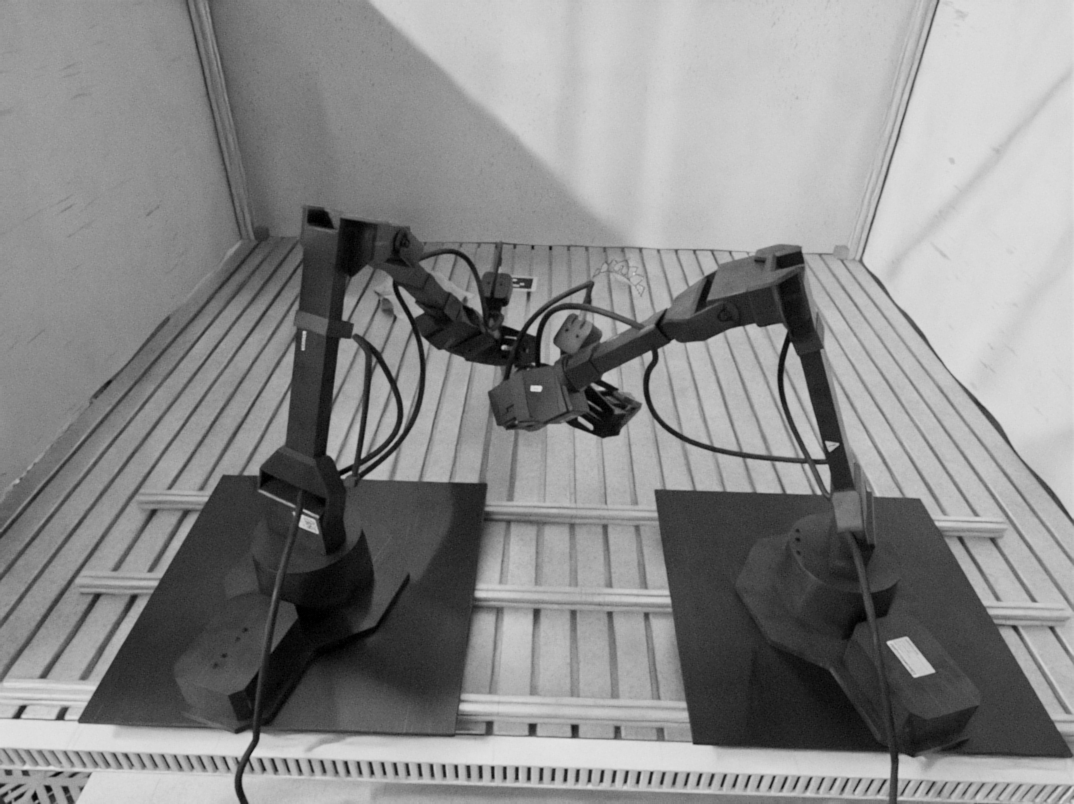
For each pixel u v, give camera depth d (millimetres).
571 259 1737
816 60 1548
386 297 1471
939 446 1168
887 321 1532
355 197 1747
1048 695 801
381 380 1285
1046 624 876
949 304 1376
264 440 1136
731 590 878
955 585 893
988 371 1255
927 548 944
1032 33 1165
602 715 747
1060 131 1090
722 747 745
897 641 757
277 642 738
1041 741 728
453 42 1546
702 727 731
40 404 1099
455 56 1562
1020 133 1181
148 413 1187
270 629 638
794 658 801
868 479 1098
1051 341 1098
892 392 1312
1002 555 983
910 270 1533
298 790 1215
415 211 1760
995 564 959
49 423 1120
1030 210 1152
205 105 1581
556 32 1528
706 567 907
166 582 866
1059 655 844
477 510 981
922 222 1488
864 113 1615
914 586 890
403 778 747
